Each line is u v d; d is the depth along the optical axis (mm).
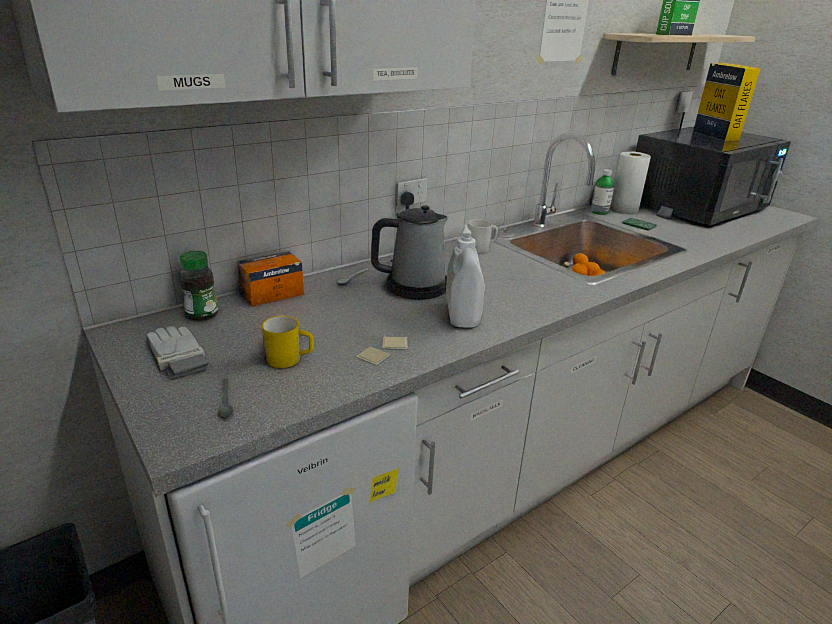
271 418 1127
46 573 1502
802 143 2409
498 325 1489
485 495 1744
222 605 1135
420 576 1834
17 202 1225
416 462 1468
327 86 1196
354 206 1729
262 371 1269
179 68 1018
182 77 1026
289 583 1297
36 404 1415
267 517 1172
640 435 2455
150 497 1078
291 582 1300
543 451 1852
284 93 1148
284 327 1313
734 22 2499
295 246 1663
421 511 1571
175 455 1028
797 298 2578
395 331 1444
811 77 2324
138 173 1336
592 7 1996
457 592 1805
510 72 1893
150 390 1195
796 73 2362
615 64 2181
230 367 1279
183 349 1305
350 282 1689
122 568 1759
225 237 1525
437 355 1351
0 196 1203
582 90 2134
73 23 904
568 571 1886
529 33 1875
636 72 2279
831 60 2257
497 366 1511
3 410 1375
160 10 966
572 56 2031
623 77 2244
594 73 2136
